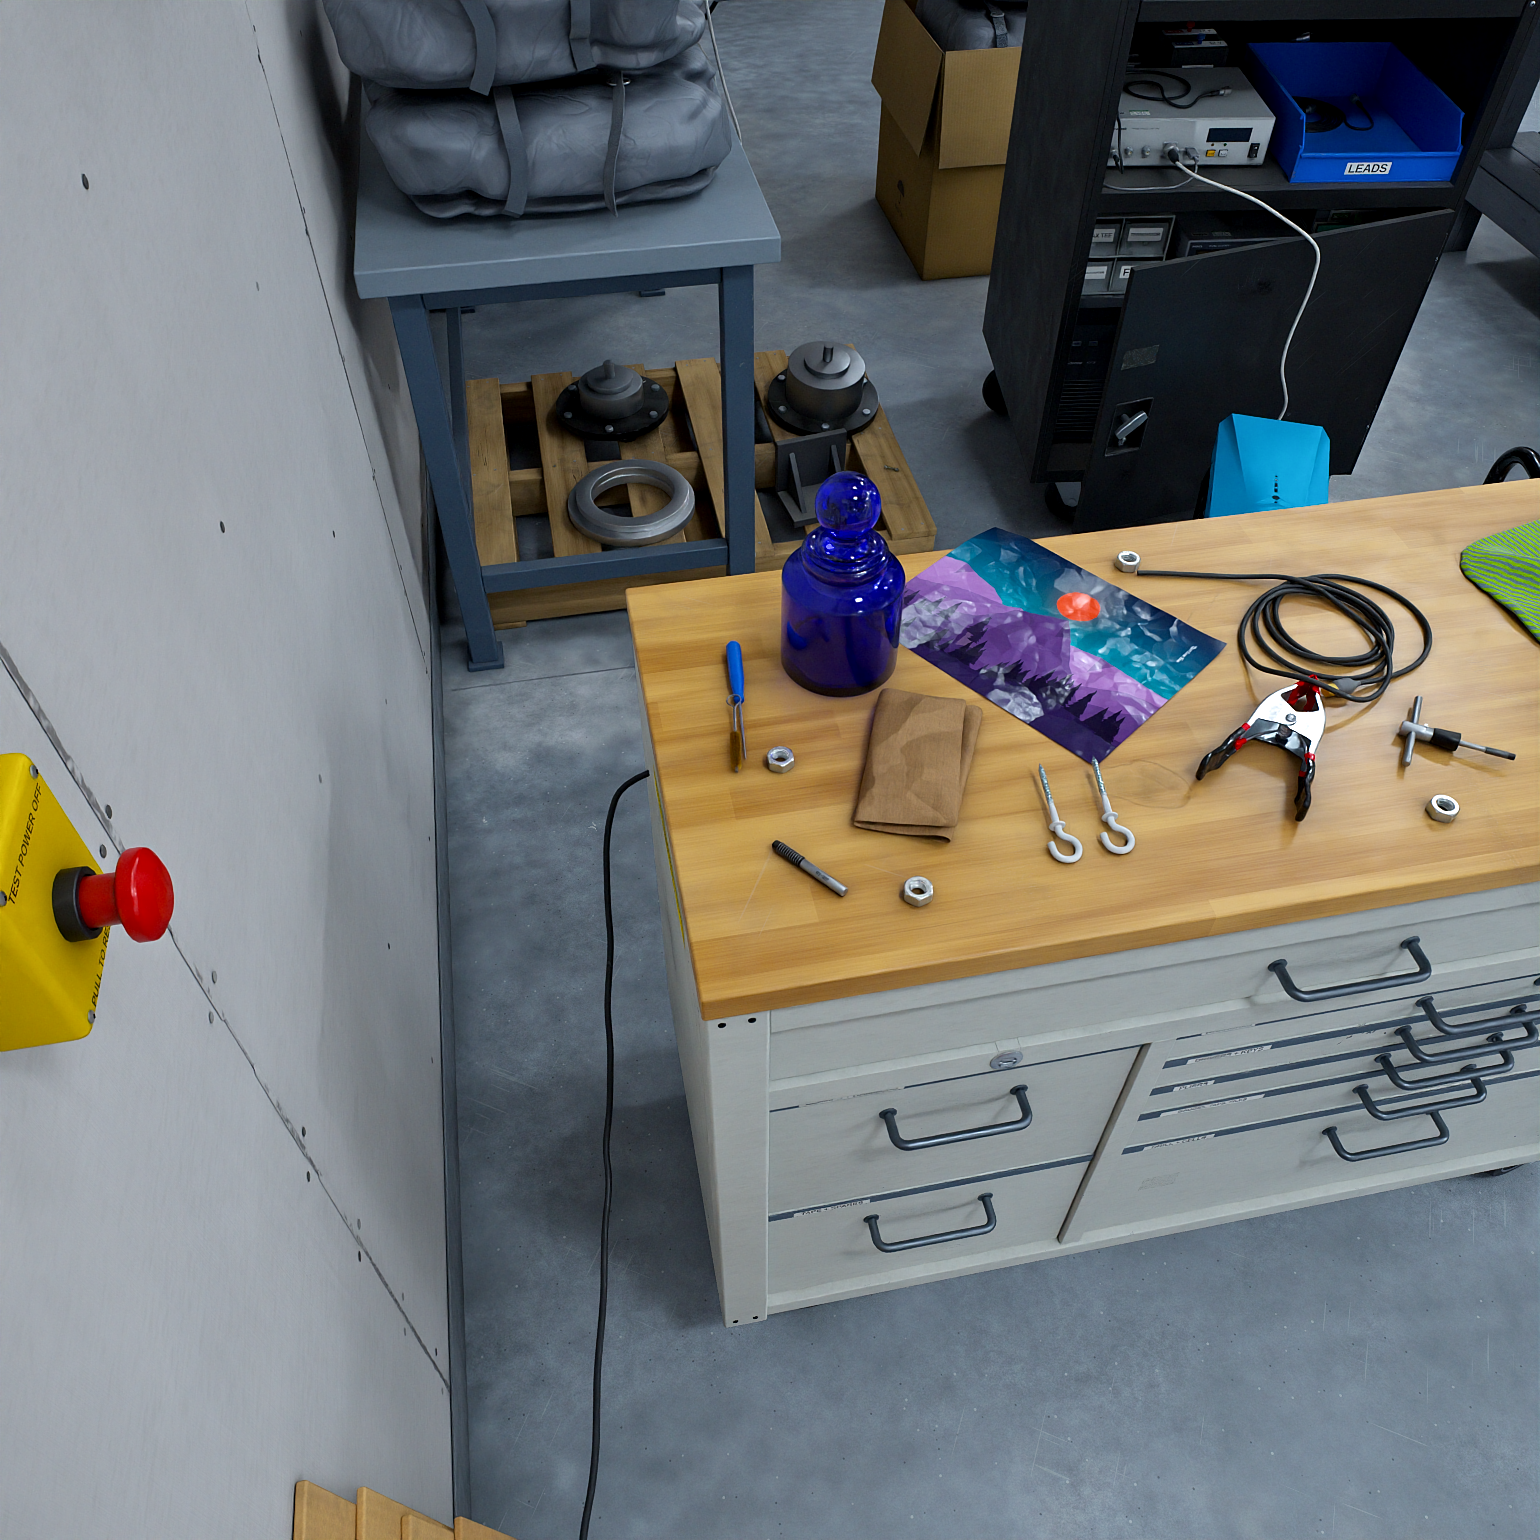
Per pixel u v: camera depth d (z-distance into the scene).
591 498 2.591
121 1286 0.659
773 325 3.359
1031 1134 1.313
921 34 3.216
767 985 0.965
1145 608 1.252
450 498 2.192
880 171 3.769
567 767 2.318
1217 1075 1.297
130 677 0.798
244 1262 0.854
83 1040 0.655
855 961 0.980
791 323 3.366
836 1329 1.667
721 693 1.173
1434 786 1.103
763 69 4.532
